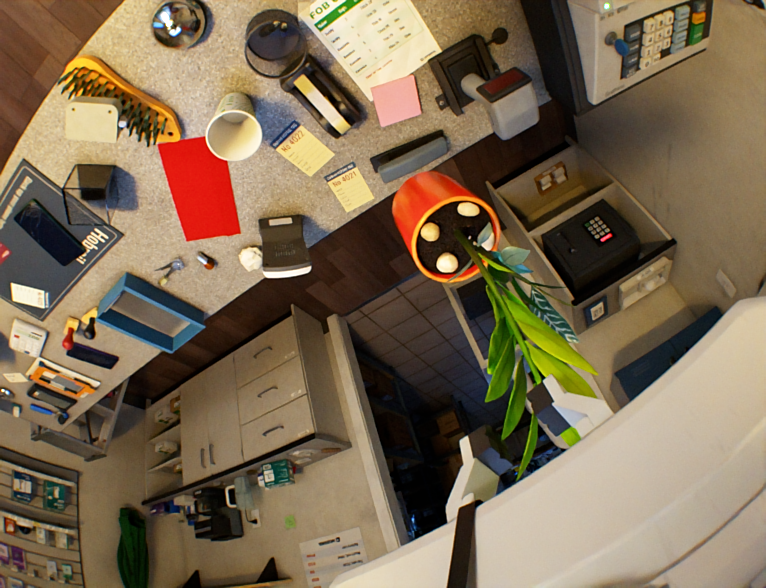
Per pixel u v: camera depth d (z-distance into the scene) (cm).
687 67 73.9
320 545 189.1
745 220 83.1
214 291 86.3
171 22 38.9
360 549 178.1
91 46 39.8
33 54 88.2
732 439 6.4
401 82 59.0
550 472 10.5
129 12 38.6
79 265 68.0
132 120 47.9
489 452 14.8
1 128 101.8
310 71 50.0
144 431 264.9
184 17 39.4
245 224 74.6
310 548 190.8
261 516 216.1
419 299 273.8
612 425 9.9
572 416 13.1
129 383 260.2
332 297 246.5
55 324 78.0
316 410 199.6
